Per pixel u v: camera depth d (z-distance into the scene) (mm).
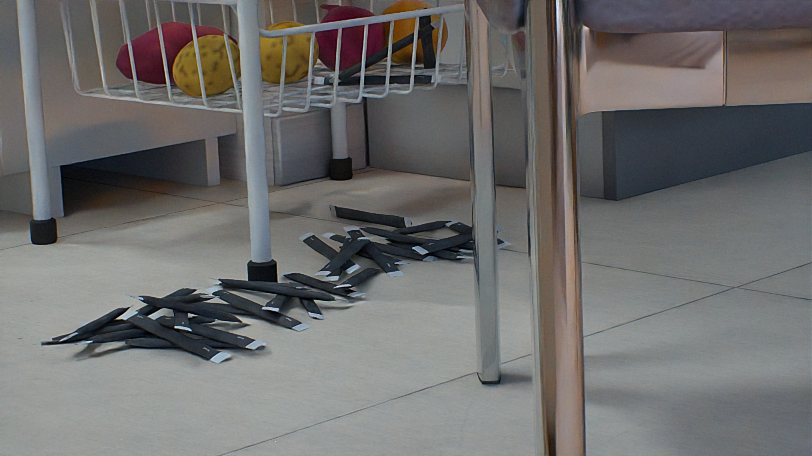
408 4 1854
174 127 2017
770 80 635
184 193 2029
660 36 631
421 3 1860
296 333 1463
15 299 1604
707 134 1987
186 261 1716
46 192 1806
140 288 1624
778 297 1508
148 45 1774
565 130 625
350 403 1284
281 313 1523
